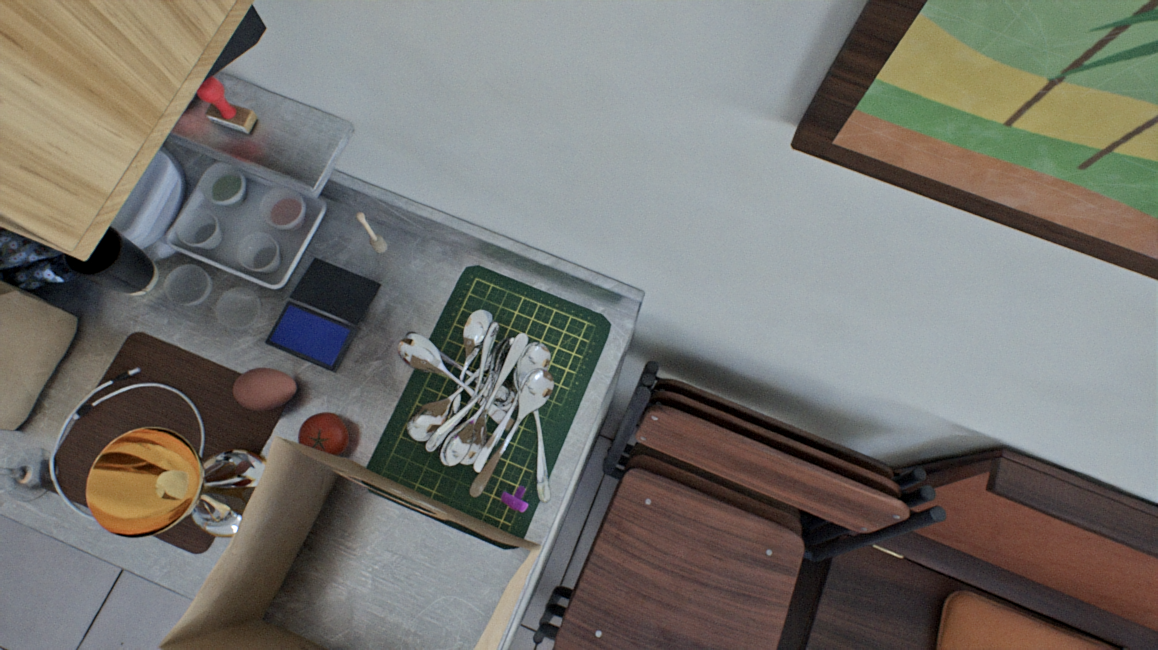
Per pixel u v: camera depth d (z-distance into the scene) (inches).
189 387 38.79
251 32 26.63
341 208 41.88
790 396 44.44
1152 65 13.66
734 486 55.36
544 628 50.52
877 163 19.39
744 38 18.15
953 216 21.51
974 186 18.71
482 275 40.82
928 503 45.35
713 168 24.18
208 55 22.44
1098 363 26.16
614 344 39.99
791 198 24.01
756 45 18.21
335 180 38.69
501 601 29.03
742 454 39.63
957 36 14.71
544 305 40.41
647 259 33.49
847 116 18.16
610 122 24.07
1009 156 17.24
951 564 54.28
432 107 28.05
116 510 30.35
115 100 19.80
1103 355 25.52
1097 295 22.37
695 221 28.17
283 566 34.64
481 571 36.66
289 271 39.96
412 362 37.05
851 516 41.45
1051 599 53.75
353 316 39.69
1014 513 41.10
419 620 35.99
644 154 25.08
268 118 32.28
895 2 14.56
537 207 32.95
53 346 38.17
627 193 28.24
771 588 50.17
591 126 24.76
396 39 24.57
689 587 50.09
